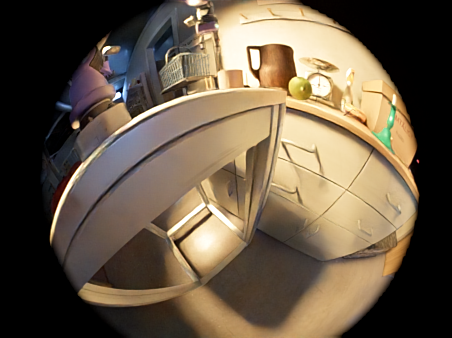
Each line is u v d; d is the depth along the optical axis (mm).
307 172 249
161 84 1250
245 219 352
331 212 252
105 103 69
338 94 245
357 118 152
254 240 753
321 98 260
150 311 267
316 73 189
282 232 546
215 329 253
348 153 139
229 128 69
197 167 67
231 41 315
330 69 134
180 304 399
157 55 1807
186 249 734
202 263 657
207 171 75
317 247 410
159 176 50
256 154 160
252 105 69
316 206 288
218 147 71
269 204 457
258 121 88
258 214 292
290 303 350
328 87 200
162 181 53
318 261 518
